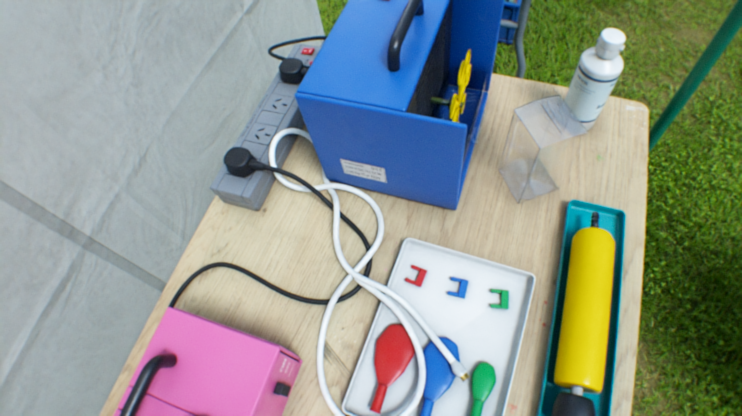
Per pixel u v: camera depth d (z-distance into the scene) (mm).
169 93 655
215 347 420
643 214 548
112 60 537
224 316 532
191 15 655
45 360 542
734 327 1119
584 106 567
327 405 473
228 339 423
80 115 513
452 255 540
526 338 489
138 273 686
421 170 501
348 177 574
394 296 506
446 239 556
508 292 508
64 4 451
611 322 485
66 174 516
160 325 435
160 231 713
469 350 486
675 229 1305
